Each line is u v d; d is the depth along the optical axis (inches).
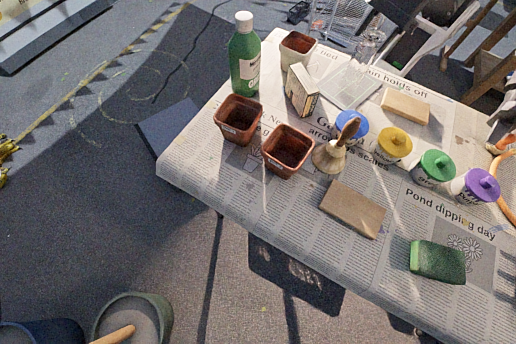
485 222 17.76
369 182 19.23
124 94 59.21
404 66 29.64
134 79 61.81
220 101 22.90
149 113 56.48
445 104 23.71
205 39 70.43
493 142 18.07
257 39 18.50
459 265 15.06
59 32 66.68
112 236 42.71
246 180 19.03
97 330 29.43
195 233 43.51
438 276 14.73
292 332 36.46
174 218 44.71
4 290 37.36
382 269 16.06
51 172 48.39
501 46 75.72
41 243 41.50
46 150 50.90
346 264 16.19
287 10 79.30
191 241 42.80
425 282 15.66
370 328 36.81
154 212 45.13
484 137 21.84
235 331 36.35
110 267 40.17
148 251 41.71
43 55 66.16
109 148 51.58
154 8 78.21
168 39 70.11
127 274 39.76
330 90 23.89
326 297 38.98
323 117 22.31
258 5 80.29
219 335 36.02
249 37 17.72
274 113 22.37
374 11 17.06
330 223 17.55
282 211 17.90
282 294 39.08
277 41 27.59
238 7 79.35
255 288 39.43
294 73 20.24
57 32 66.19
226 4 80.10
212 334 36.05
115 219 44.22
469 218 17.91
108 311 30.84
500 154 20.48
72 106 56.89
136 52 67.04
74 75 62.23
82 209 44.89
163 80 61.66
